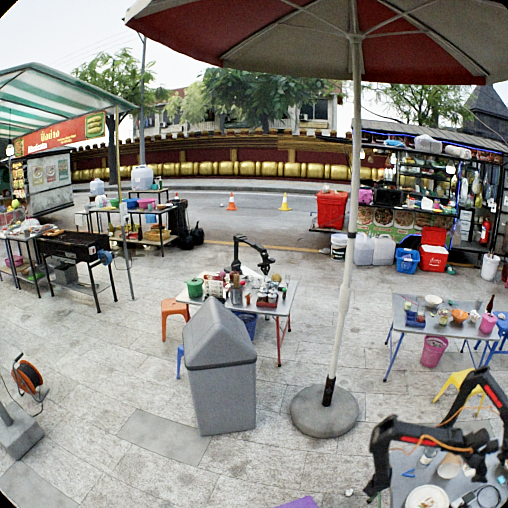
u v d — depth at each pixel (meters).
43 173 6.696
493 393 0.802
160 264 4.483
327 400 1.797
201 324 1.590
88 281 3.346
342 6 1.215
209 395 1.574
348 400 1.864
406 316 2.032
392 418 0.747
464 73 1.408
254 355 1.553
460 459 0.826
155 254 4.895
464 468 0.832
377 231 4.627
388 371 2.107
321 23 1.396
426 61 1.474
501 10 0.587
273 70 1.924
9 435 1.187
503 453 0.698
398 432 0.702
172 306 2.716
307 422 1.710
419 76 1.673
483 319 1.781
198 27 1.235
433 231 4.284
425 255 4.150
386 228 4.565
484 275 3.854
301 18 1.362
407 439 0.697
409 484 0.845
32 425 1.348
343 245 4.527
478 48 1.016
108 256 2.948
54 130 3.078
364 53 1.694
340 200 4.756
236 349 1.508
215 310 1.593
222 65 1.831
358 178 1.348
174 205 5.044
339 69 1.984
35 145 3.272
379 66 1.791
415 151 3.571
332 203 4.814
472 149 3.693
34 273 3.174
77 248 2.866
